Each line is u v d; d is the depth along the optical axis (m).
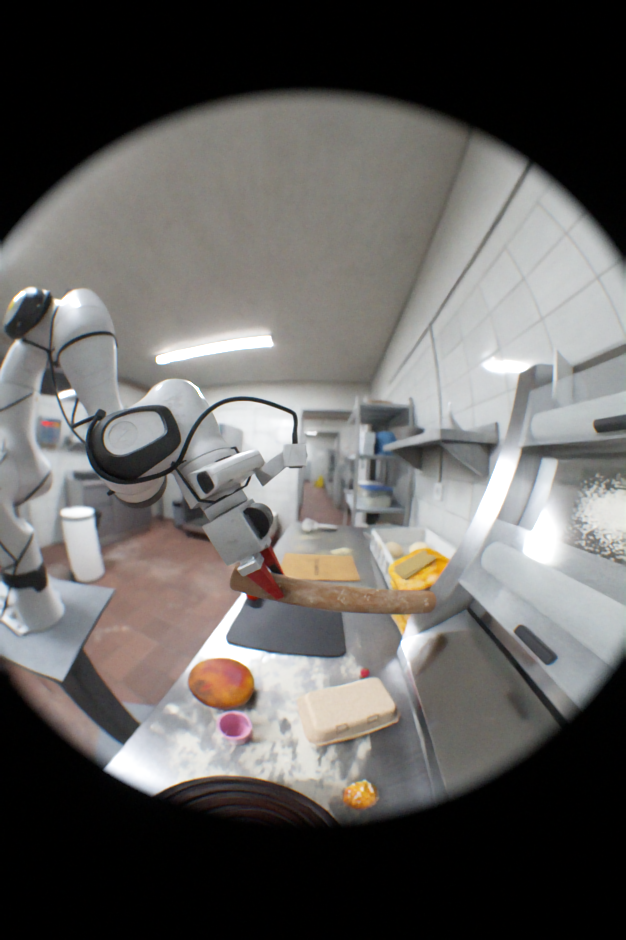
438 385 0.918
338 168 0.322
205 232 0.644
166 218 0.472
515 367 0.397
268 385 3.235
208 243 0.728
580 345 0.163
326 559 0.813
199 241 0.698
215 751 0.083
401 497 1.510
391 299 1.224
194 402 0.240
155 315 1.304
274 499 3.195
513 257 0.244
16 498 0.153
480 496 0.593
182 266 0.861
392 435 1.547
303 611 0.475
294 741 0.123
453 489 0.790
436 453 0.978
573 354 0.190
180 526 2.987
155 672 0.592
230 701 0.170
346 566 0.750
